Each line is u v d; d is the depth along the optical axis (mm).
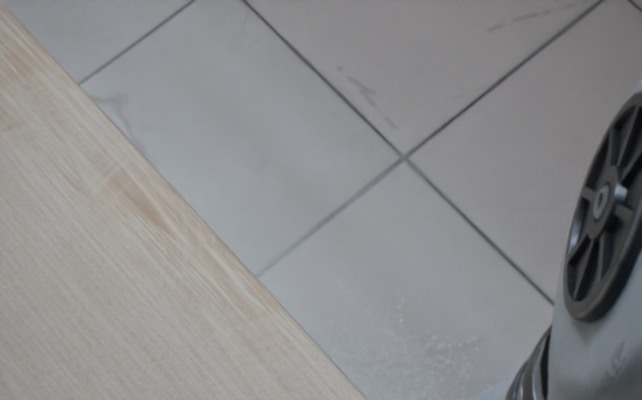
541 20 1685
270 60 1691
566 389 285
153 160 1647
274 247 1590
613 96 1636
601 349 268
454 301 1547
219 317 651
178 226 672
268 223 1602
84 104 704
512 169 1607
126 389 640
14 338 655
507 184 1600
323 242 1588
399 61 1677
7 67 716
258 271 1579
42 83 710
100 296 660
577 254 293
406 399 1505
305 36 1701
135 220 675
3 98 708
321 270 1574
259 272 1578
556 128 1625
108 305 658
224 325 649
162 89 1685
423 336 1533
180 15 1727
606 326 268
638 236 258
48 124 700
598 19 1680
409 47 1684
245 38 1706
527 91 1647
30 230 677
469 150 1621
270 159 1636
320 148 1637
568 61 1660
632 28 1671
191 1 1734
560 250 1562
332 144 1638
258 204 1613
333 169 1624
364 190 1611
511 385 346
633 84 1641
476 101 1647
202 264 663
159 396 638
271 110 1663
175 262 664
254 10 1722
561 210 1582
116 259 667
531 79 1654
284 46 1697
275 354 642
